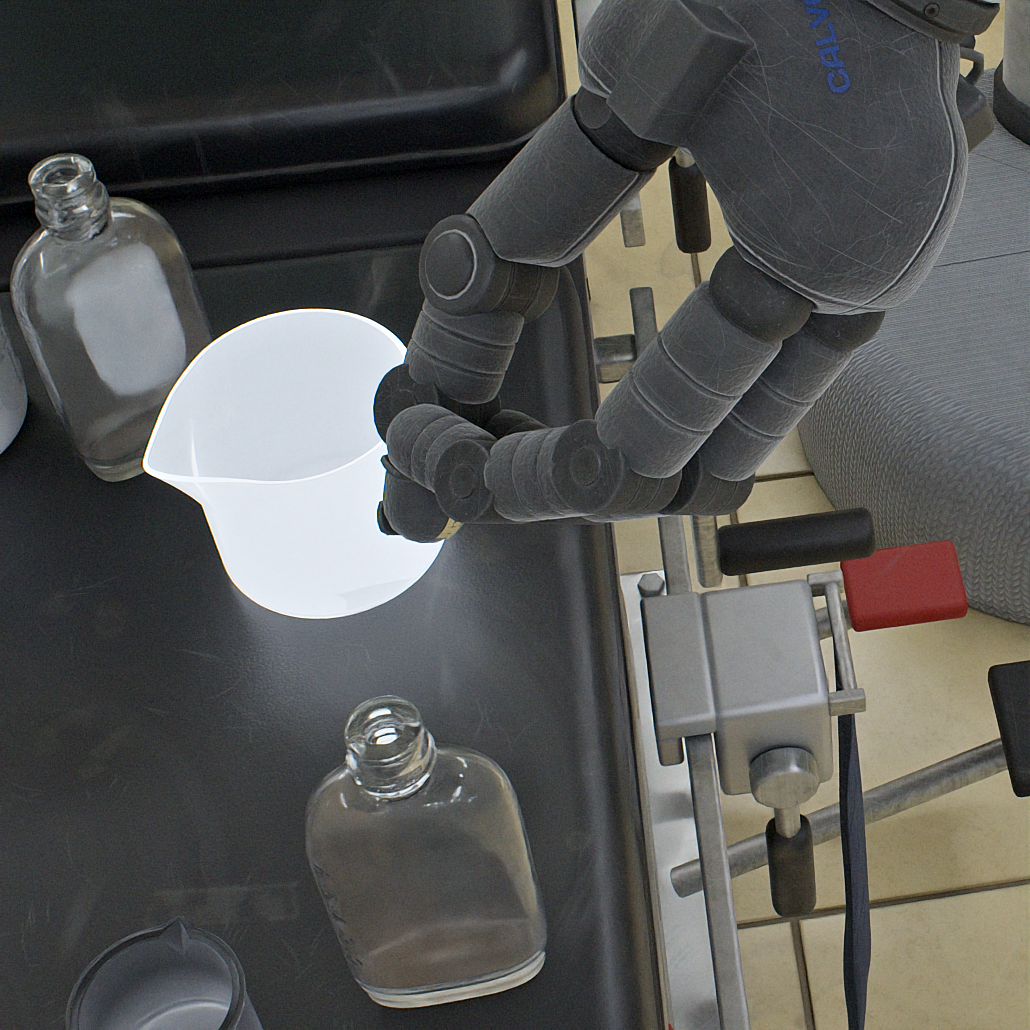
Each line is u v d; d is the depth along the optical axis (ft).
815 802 5.773
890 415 5.929
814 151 1.759
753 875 5.635
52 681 2.603
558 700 2.590
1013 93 6.469
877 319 1.891
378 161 3.344
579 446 1.865
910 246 1.795
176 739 2.556
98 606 2.673
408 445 1.969
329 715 2.576
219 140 3.272
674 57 1.731
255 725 2.569
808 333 1.882
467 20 3.376
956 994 5.436
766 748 2.863
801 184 1.756
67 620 2.659
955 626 6.139
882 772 5.835
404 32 3.356
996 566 5.985
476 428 1.975
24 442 2.831
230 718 2.574
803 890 3.036
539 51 3.360
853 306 1.829
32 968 2.375
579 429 1.866
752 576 6.235
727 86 1.766
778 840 2.951
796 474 6.491
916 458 5.902
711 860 2.709
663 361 1.818
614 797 2.536
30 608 2.668
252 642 2.642
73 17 3.372
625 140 1.924
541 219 1.962
